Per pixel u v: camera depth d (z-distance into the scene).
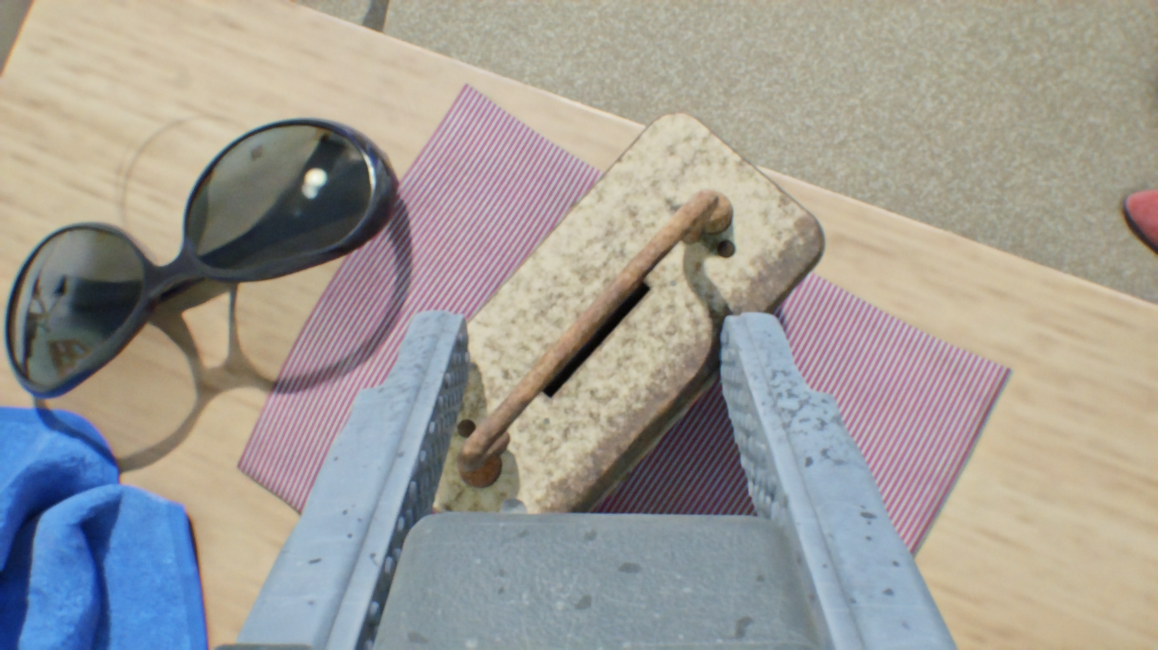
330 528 0.115
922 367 0.259
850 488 0.124
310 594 0.104
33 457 0.265
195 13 0.296
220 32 0.294
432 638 0.057
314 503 0.121
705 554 0.065
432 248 0.278
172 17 0.296
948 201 0.990
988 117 0.995
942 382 0.258
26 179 0.296
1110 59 0.987
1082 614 0.249
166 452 0.281
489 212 0.277
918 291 0.262
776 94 1.022
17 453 0.283
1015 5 1.004
